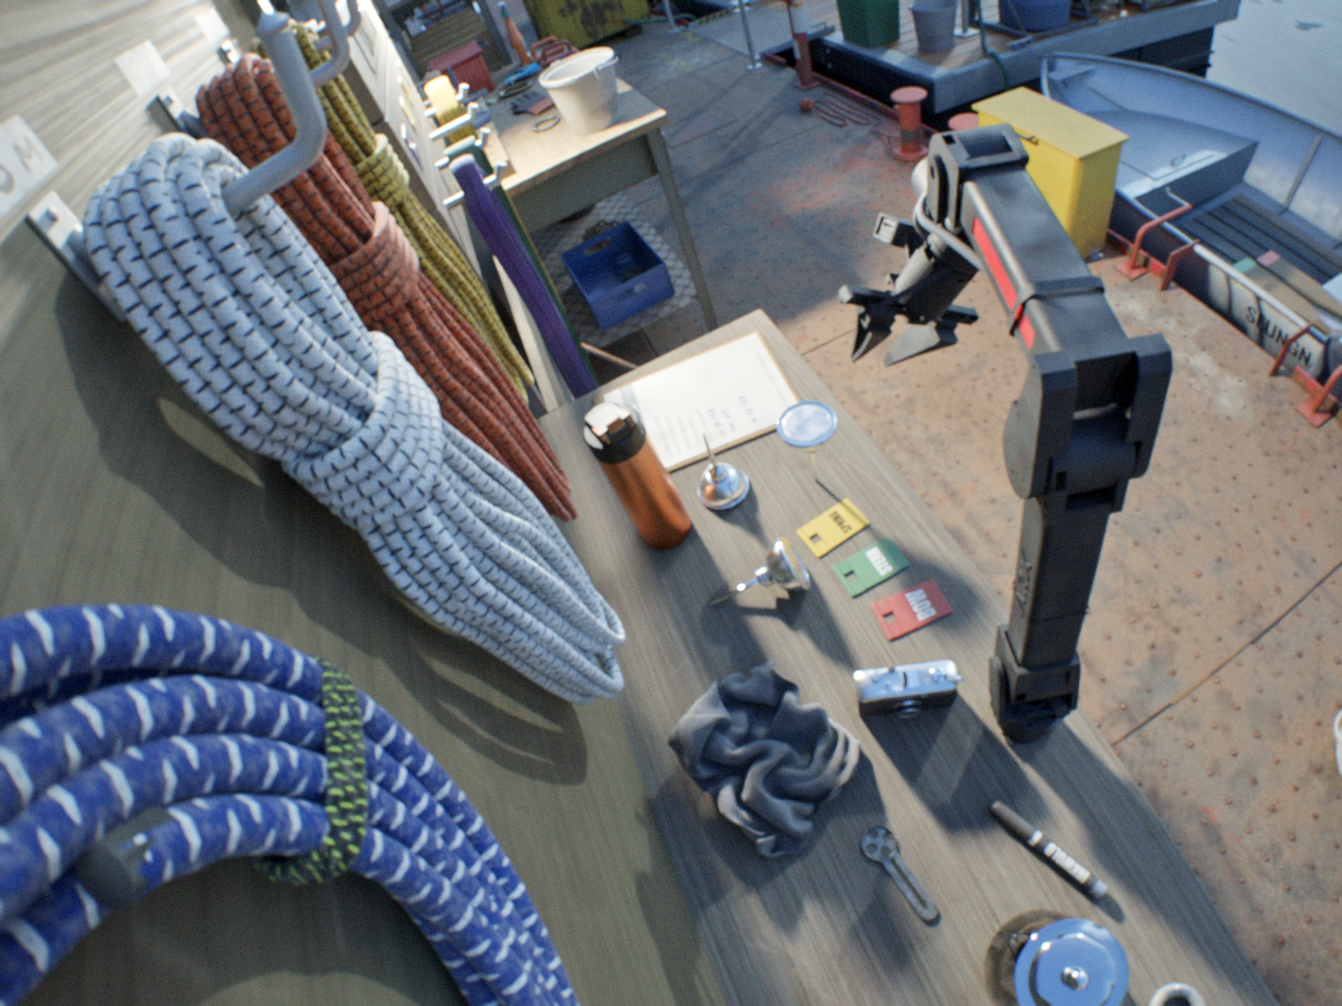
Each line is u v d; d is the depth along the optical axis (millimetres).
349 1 450
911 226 597
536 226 1828
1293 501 1362
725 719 674
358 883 215
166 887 136
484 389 526
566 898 375
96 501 178
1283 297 2009
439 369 462
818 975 545
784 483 895
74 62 221
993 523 1614
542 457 618
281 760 158
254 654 169
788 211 2704
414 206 620
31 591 138
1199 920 456
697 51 4308
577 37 4805
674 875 630
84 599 157
